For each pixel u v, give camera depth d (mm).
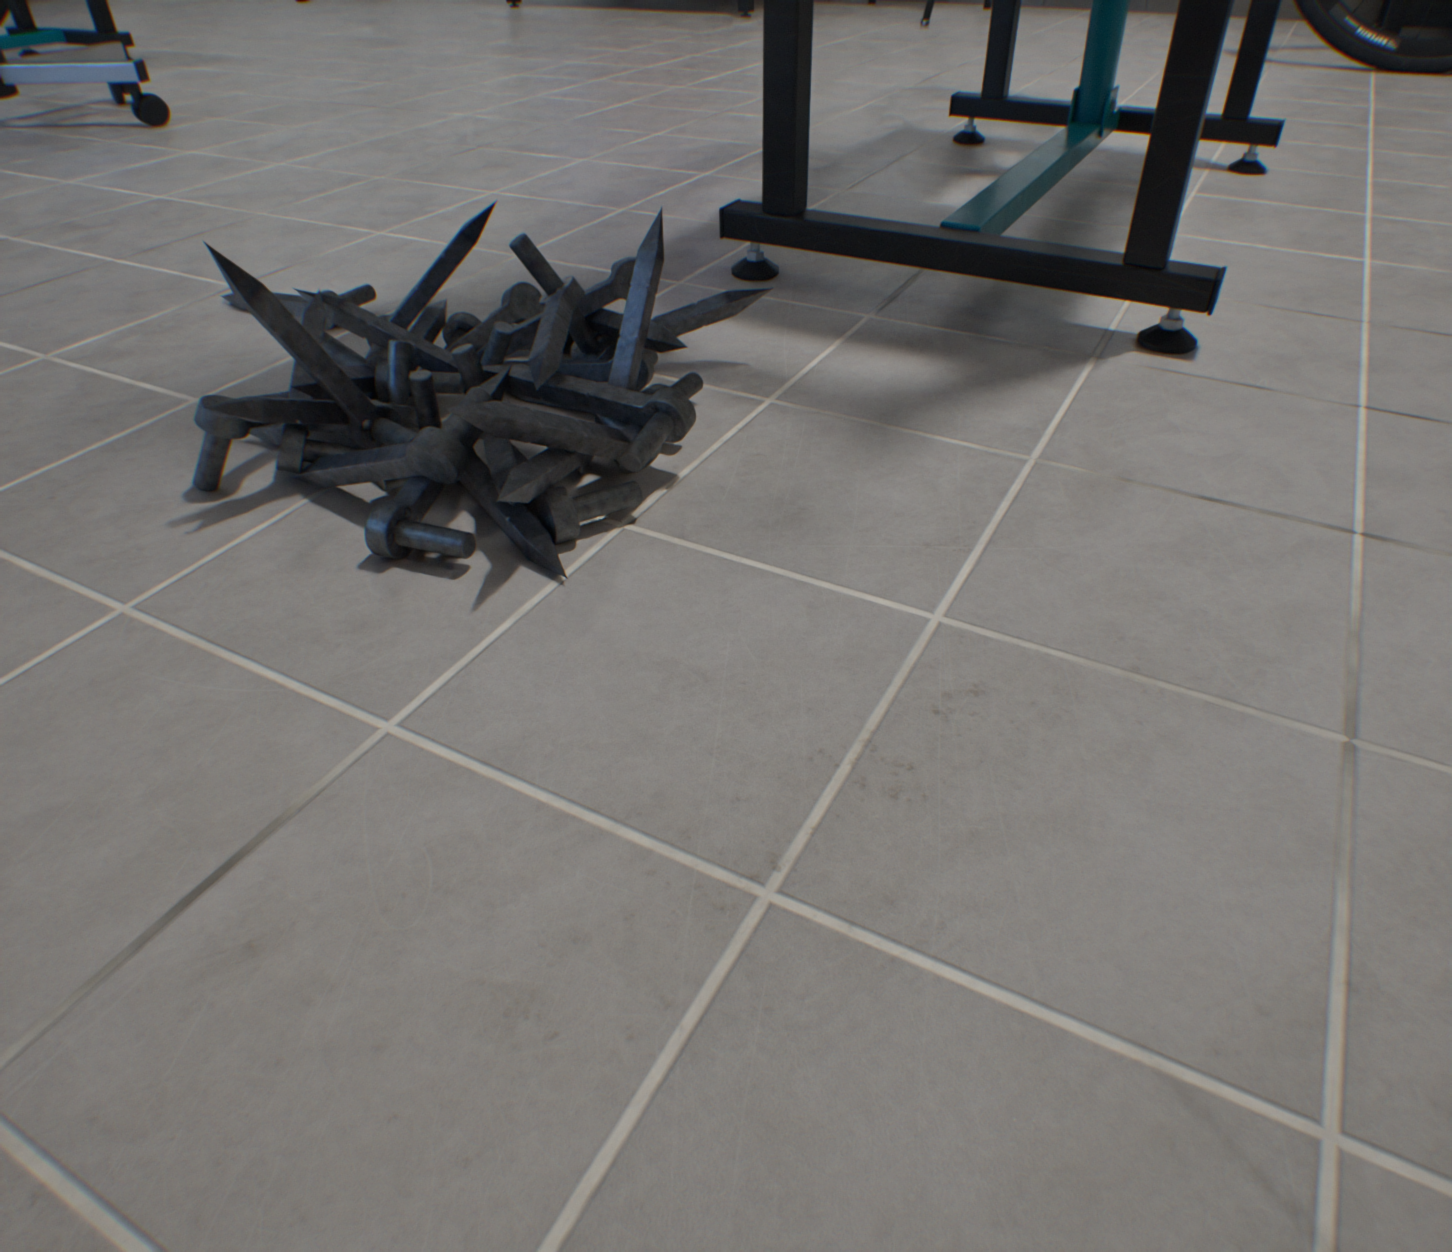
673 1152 315
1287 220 1173
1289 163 1414
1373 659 510
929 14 2738
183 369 833
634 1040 346
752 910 390
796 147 908
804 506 639
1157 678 500
